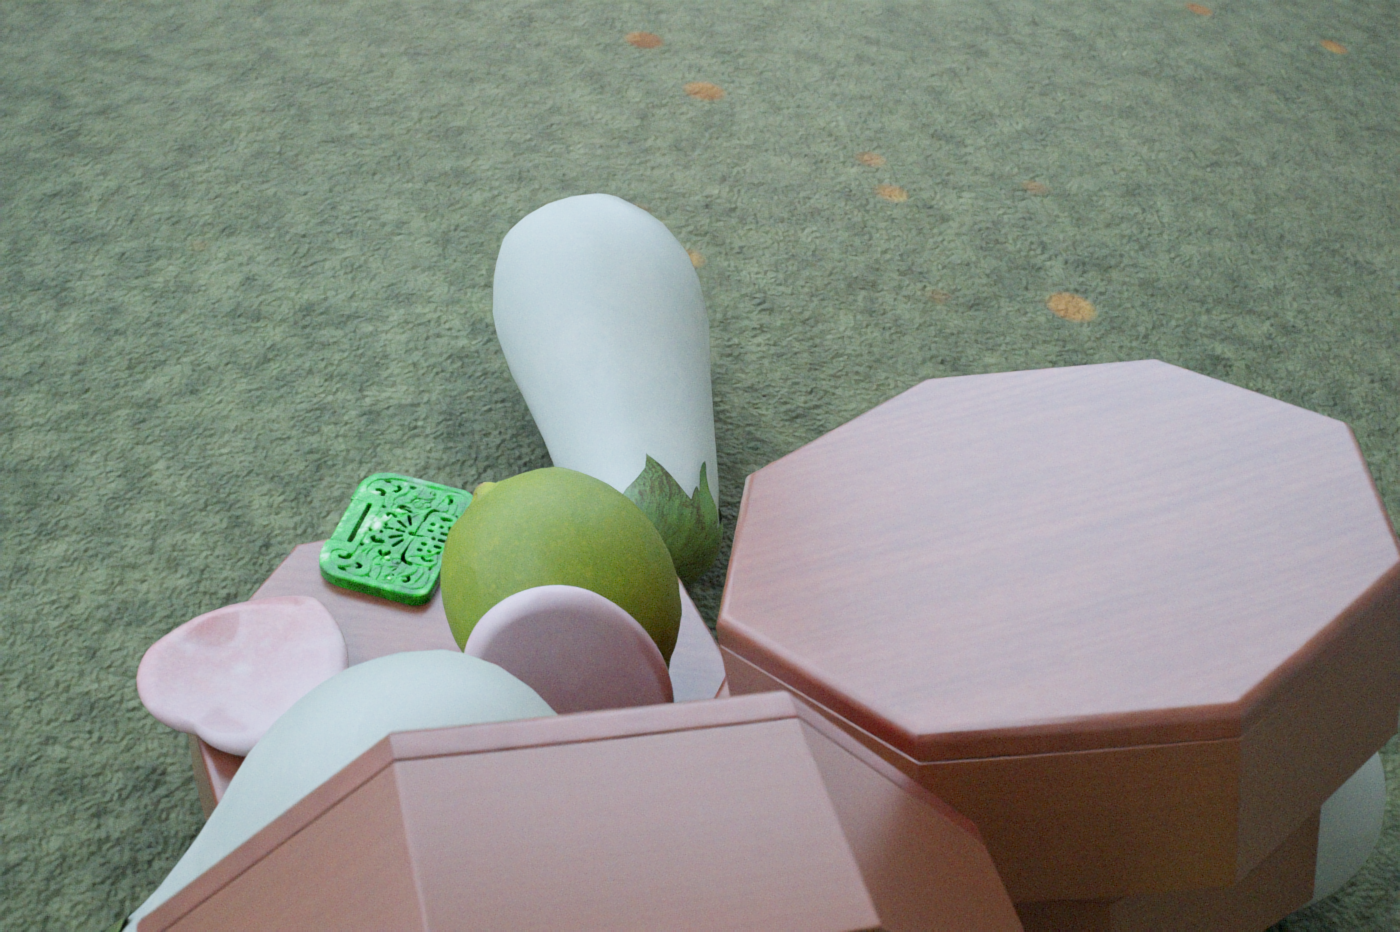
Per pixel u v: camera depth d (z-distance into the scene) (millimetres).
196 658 444
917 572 365
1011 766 317
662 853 236
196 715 425
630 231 580
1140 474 384
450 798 238
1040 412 418
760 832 241
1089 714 312
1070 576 353
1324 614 324
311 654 446
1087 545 362
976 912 270
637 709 257
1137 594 342
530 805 239
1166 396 414
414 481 514
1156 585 344
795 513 396
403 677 330
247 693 436
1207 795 316
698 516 539
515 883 228
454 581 435
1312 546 345
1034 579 354
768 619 359
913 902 248
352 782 246
